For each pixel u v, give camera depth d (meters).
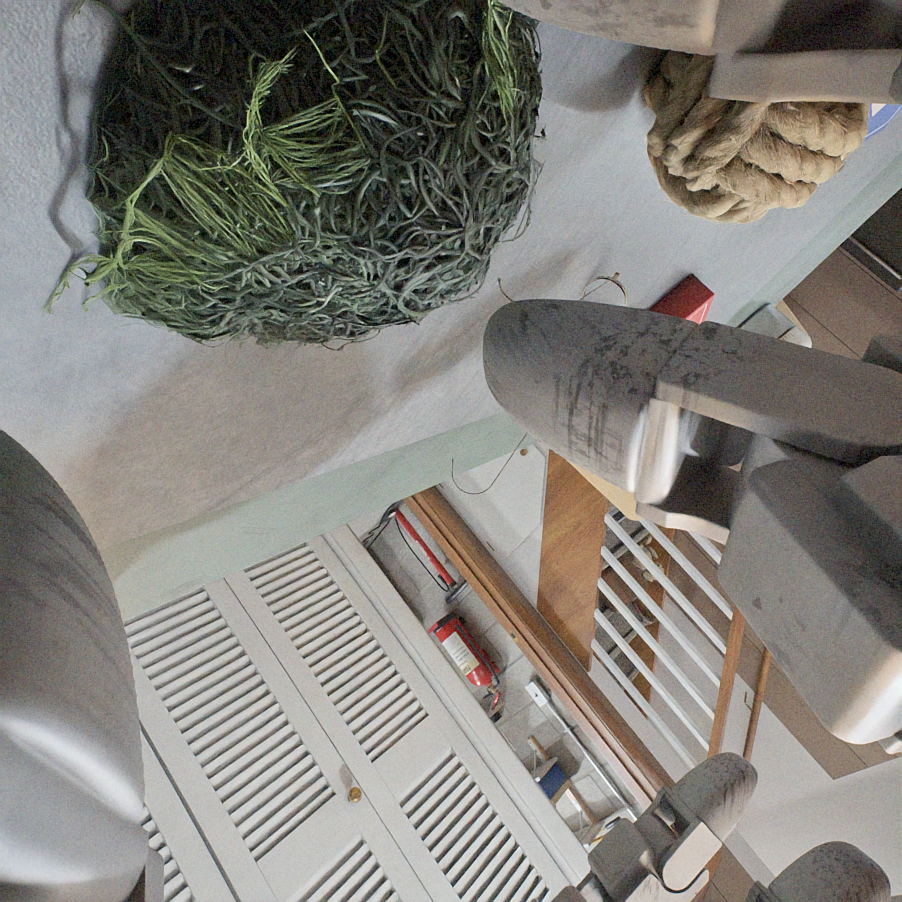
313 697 1.780
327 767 1.686
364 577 2.062
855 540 0.067
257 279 0.119
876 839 3.520
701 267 0.404
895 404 0.074
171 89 0.099
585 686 3.093
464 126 0.112
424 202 0.115
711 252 0.392
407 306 0.135
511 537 3.237
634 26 0.059
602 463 0.095
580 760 3.331
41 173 0.108
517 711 3.519
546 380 0.093
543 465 3.012
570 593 3.112
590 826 3.336
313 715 1.750
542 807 1.863
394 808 1.705
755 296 0.608
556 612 3.192
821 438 0.073
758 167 0.179
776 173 0.181
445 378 0.279
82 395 0.151
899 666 0.061
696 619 2.755
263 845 1.519
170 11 0.098
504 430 0.415
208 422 0.191
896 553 0.064
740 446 0.096
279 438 0.226
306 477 0.267
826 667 0.070
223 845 1.479
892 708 0.066
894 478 0.067
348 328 0.165
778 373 0.080
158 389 0.166
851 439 0.071
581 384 0.089
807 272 0.688
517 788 1.867
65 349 0.138
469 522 3.410
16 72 0.096
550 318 0.096
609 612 3.390
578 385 0.090
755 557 0.076
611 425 0.089
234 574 1.893
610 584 3.314
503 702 3.541
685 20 0.056
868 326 2.956
